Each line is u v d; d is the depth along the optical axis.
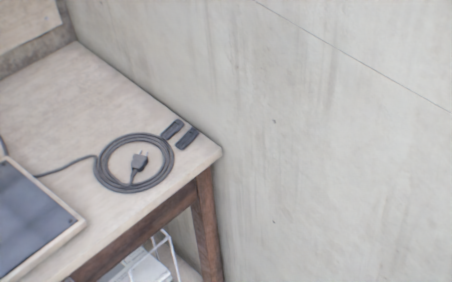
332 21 0.749
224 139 1.146
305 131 0.933
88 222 1.050
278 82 0.907
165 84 1.187
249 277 1.487
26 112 1.217
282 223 1.181
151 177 1.108
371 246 0.995
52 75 1.288
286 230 1.186
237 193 1.248
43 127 1.191
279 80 0.903
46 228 1.011
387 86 0.747
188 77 1.102
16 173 1.085
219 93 1.055
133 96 1.252
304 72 0.848
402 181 0.836
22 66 1.301
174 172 1.123
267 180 1.119
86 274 1.101
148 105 1.236
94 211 1.065
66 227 1.013
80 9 1.260
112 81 1.280
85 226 1.032
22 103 1.233
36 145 1.161
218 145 1.179
